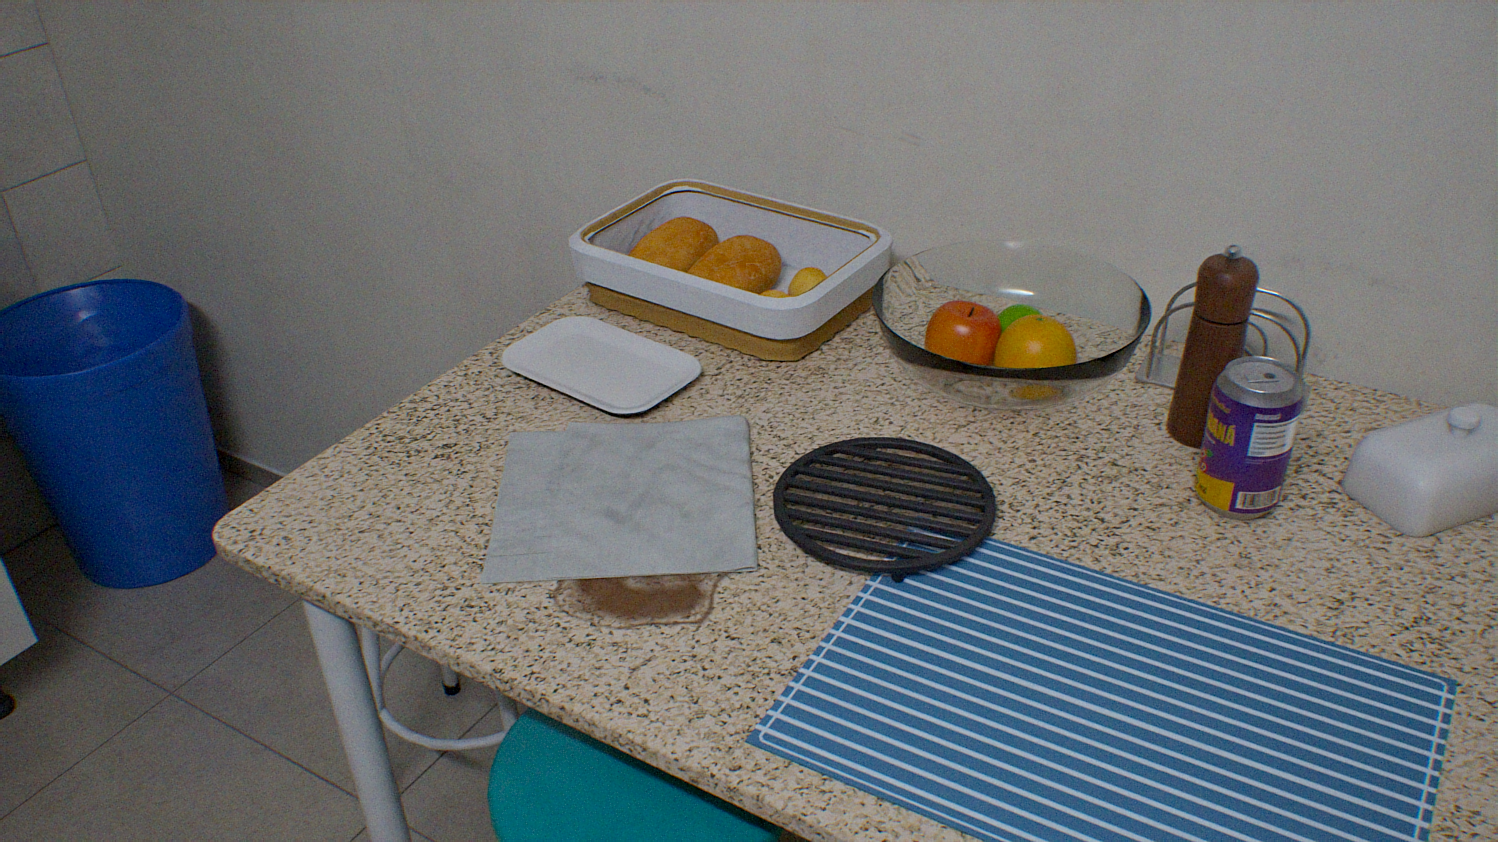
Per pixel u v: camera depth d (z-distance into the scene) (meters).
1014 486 1.097
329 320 2.084
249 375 2.299
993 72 1.270
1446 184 1.101
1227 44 1.140
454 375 1.279
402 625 0.977
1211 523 1.047
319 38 1.770
